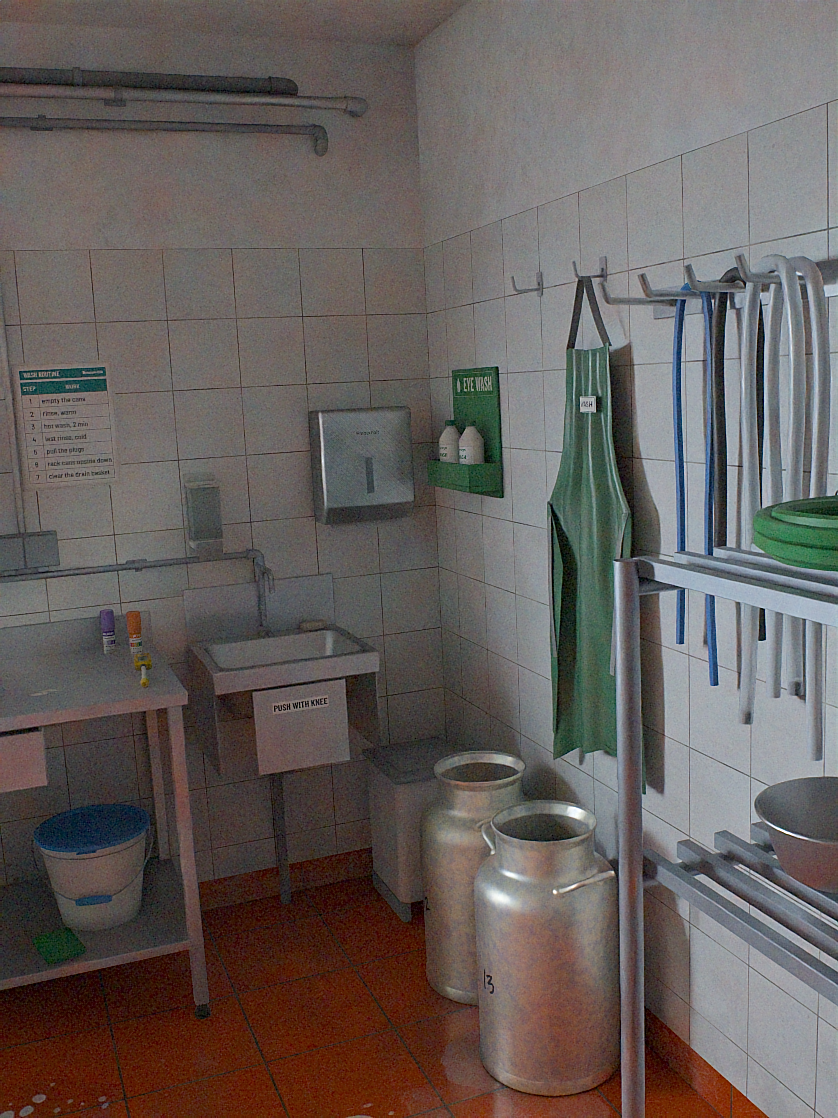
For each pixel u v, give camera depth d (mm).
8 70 2767
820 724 1796
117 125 2892
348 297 3244
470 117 2912
